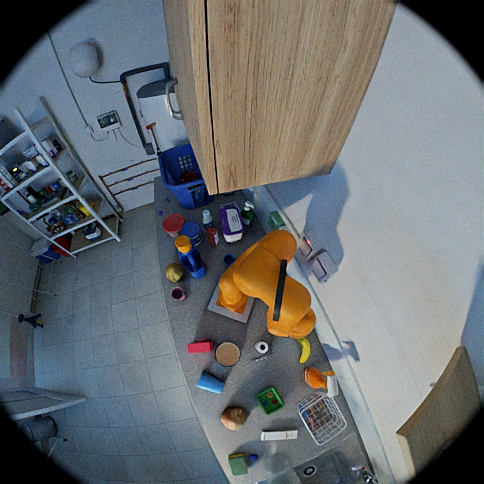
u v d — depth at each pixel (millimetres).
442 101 93
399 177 215
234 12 80
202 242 887
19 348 924
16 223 1160
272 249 320
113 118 1045
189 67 141
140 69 806
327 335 572
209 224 864
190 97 199
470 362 97
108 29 444
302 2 72
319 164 337
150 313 1482
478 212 101
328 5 72
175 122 967
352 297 422
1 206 848
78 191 1155
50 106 652
